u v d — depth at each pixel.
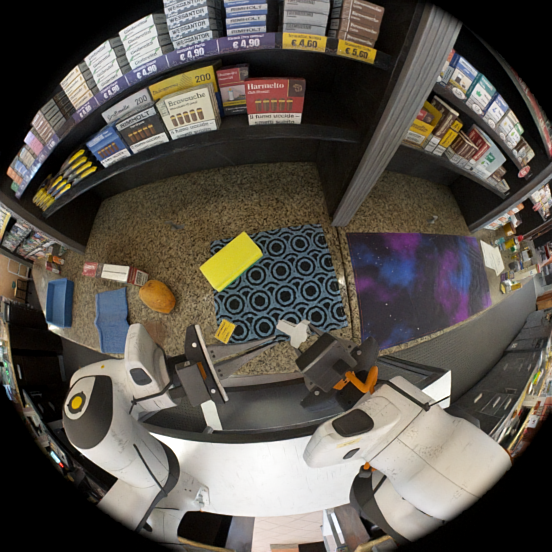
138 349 0.136
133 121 0.163
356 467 0.267
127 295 0.427
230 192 0.538
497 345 1.095
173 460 0.109
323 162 0.503
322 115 0.266
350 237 0.503
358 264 0.480
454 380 1.032
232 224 0.503
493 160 0.208
